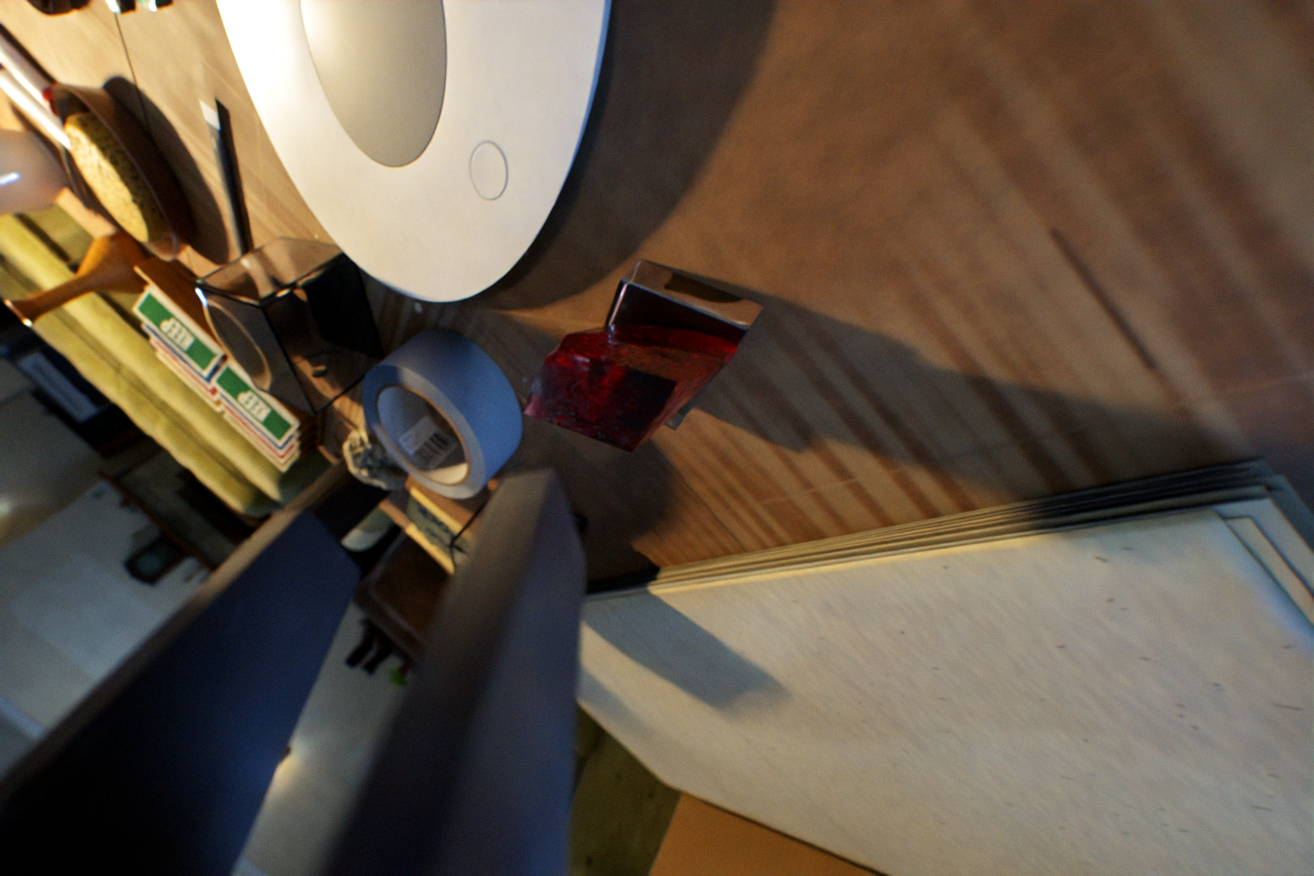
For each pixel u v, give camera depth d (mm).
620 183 151
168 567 2983
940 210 112
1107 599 131
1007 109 96
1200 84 82
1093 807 187
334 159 200
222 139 255
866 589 180
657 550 279
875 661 205
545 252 185
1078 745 170
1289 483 108
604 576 342
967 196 108
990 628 159
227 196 286
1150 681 139
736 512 219
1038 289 111
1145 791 167
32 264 590
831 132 114
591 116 142
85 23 262
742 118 122
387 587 1949
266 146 241
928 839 283
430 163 172
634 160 144
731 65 116
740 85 118
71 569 2915
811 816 370
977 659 171
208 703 58
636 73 129
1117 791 174
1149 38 82
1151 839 180
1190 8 78
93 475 3336
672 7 115
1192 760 148
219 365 456
